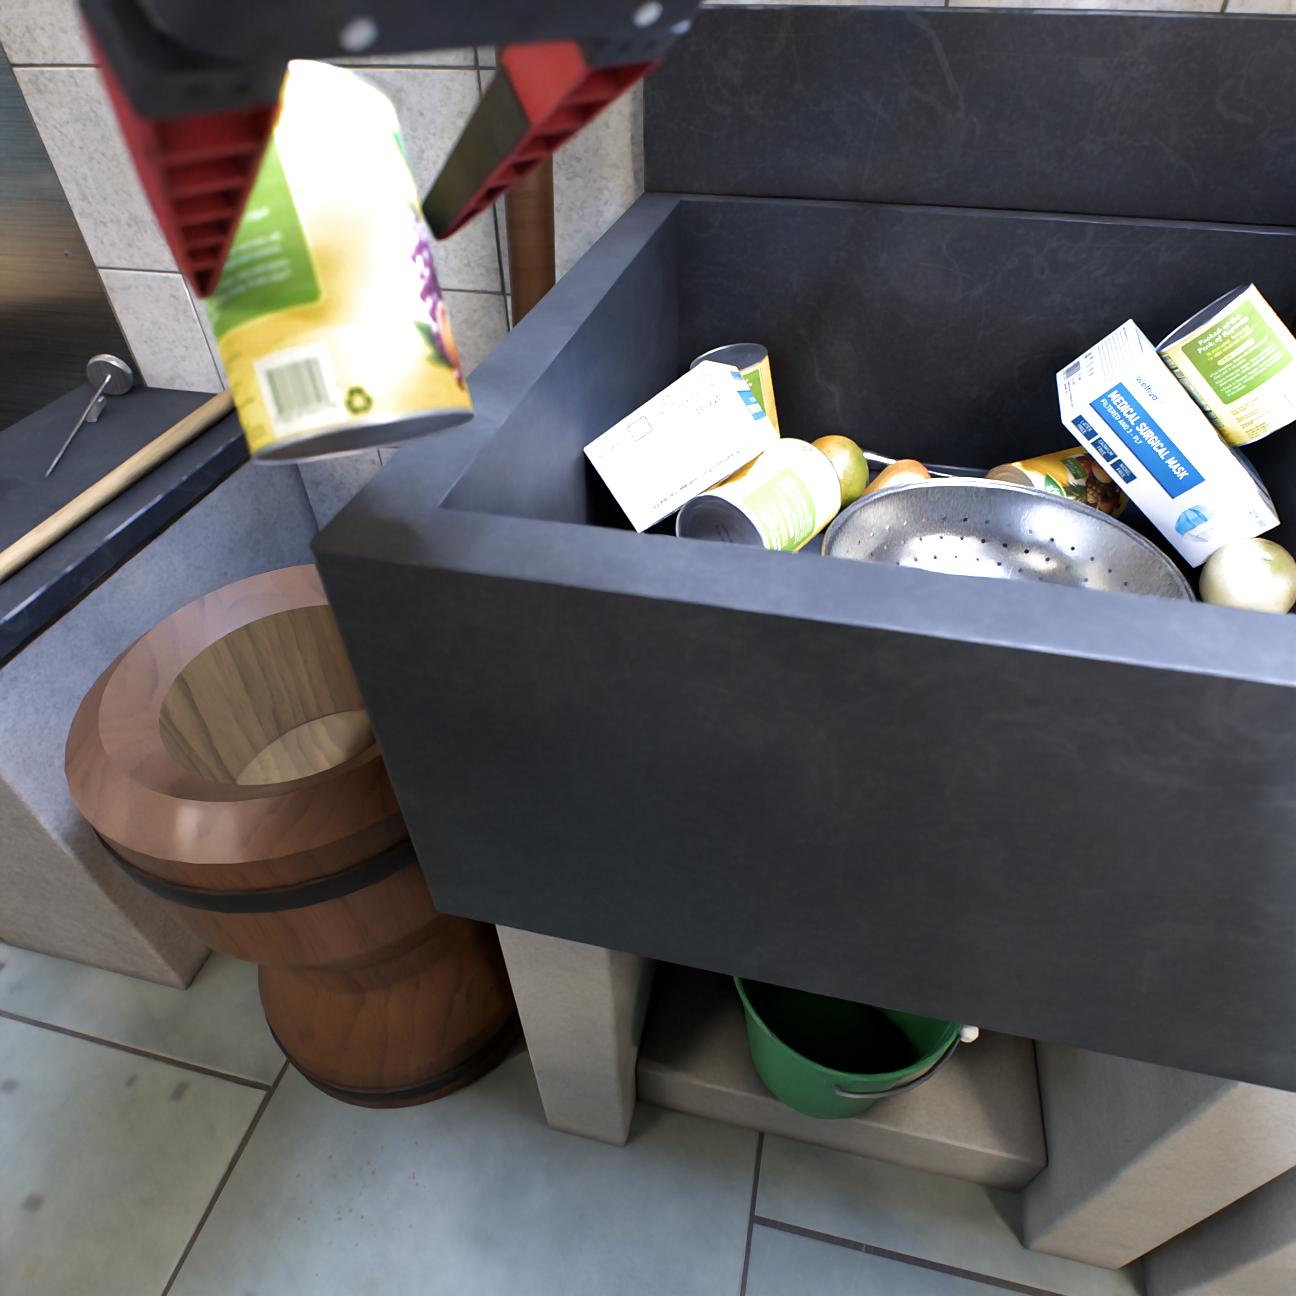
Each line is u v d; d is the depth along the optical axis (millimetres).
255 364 244
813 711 320
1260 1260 636
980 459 831
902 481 728
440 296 271
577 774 382
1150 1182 642
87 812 594
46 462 913
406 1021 840
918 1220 837
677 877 421
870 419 830
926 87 655
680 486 545
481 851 449
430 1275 806
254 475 1010
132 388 1060
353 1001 821
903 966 428
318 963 677
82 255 953
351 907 633
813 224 724
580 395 525
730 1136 898
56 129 863
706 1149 889
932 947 410
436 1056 867
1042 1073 840
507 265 852
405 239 253
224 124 168
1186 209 668
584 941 491
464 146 249
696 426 531
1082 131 650
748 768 351
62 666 779
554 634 325
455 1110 921
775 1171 873
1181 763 295
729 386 563
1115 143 650
